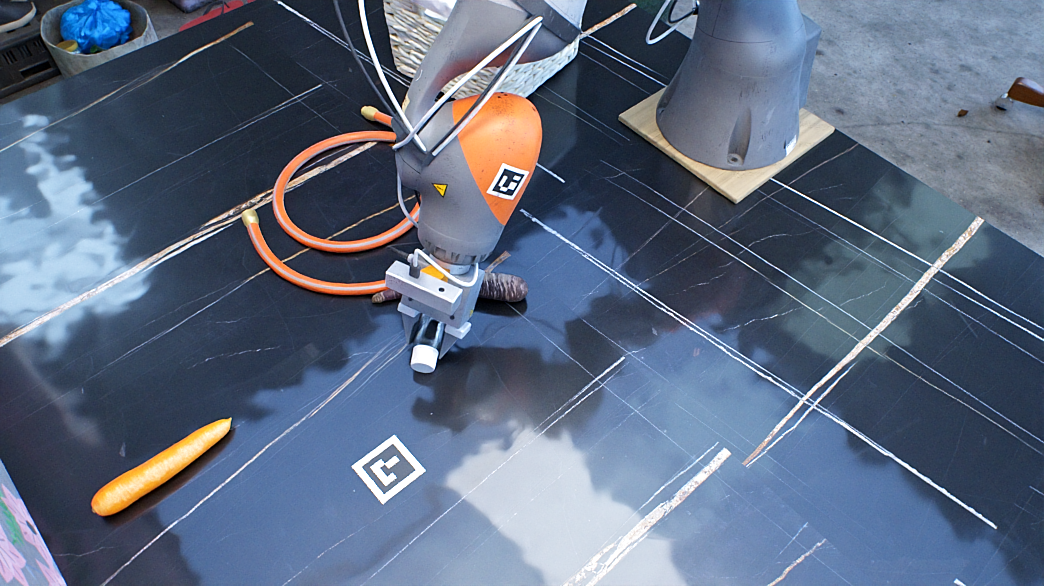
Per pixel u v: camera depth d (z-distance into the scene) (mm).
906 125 2563
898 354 1086
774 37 1151
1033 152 2497
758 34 1148
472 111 838
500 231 952
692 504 951
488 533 924
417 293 927
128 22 2459
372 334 1089
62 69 2366
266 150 1304
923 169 2441
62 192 1238
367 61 1450
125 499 915
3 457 970
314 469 968
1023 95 2529
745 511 947
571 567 902
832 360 1078
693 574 900
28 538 859
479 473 969
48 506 934
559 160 1303
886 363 1077
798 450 996
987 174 2433
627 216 1231
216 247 1177
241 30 1499
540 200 1248
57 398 1020
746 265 1176
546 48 829
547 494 955
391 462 975
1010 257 1196
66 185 1247
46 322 1091
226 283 1137
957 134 2542
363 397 1030
